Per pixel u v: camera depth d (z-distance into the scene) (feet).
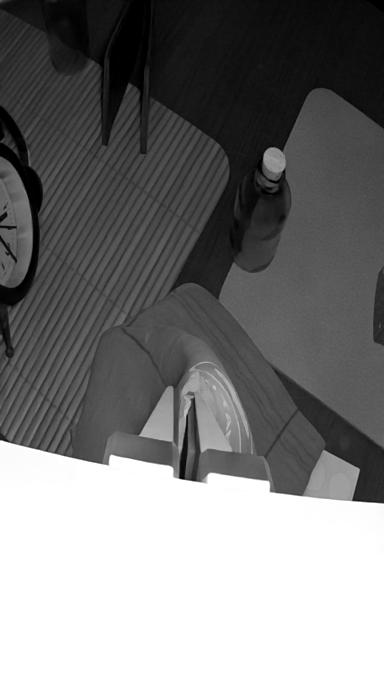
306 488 1.255
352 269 1.400
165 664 0.187
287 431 1.272
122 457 0.333
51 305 1.332
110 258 1.372
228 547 0.259
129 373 1.181
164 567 0.238
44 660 0.176
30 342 1.305
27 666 0.171
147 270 1.368
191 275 1.385
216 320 1.328
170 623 0.207
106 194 1.419
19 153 1.445
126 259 1.373
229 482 0.334
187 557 0.247
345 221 1.436
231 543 0.262
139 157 1.454
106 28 1.597
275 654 0.199
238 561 0.250
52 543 0.236
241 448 0.698
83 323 1.324
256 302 1.360
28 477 0.277
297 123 1.514
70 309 1.332
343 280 1.390
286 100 1.551
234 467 0.346
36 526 0.244
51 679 0.169
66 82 1.516
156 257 1.379
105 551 0.240
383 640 0.208
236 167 1.476
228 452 0.362
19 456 0.292
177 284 1.377
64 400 1.273
